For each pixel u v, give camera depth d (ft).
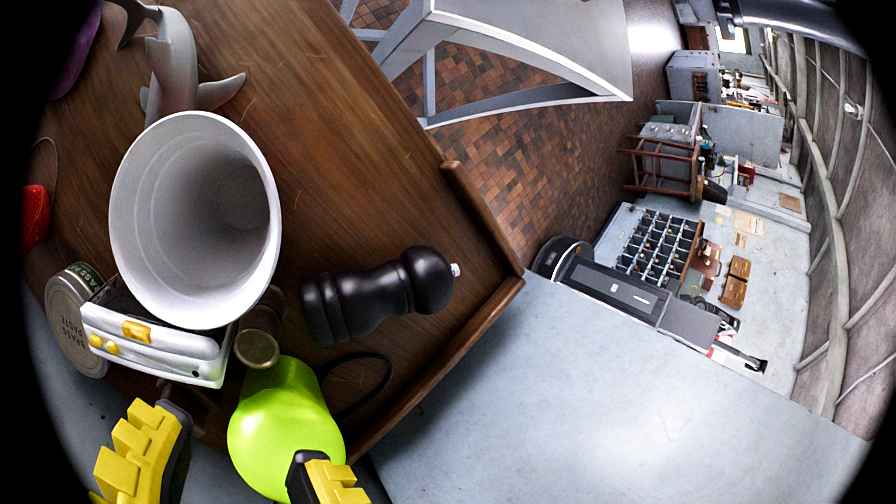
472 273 0.912
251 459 0.282
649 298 3.820
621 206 7.594
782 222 4.182
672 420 0.628
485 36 0.597
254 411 0.351
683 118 7.426
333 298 0.491
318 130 0.495
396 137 0.612
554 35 0.651
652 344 0.875
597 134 6.089
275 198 0.223
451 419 1.126
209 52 0.248
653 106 8.344
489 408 1.081
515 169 4.754
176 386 0.322
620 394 0.824
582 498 0.606
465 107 2.173
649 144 6.920
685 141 5.681
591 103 5.581
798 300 2.892
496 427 0.997
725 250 5.465
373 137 0.579
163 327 0.218
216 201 0.386
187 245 0.258
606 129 6.311
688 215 7.039
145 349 0.174
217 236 0.358
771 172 5.162
